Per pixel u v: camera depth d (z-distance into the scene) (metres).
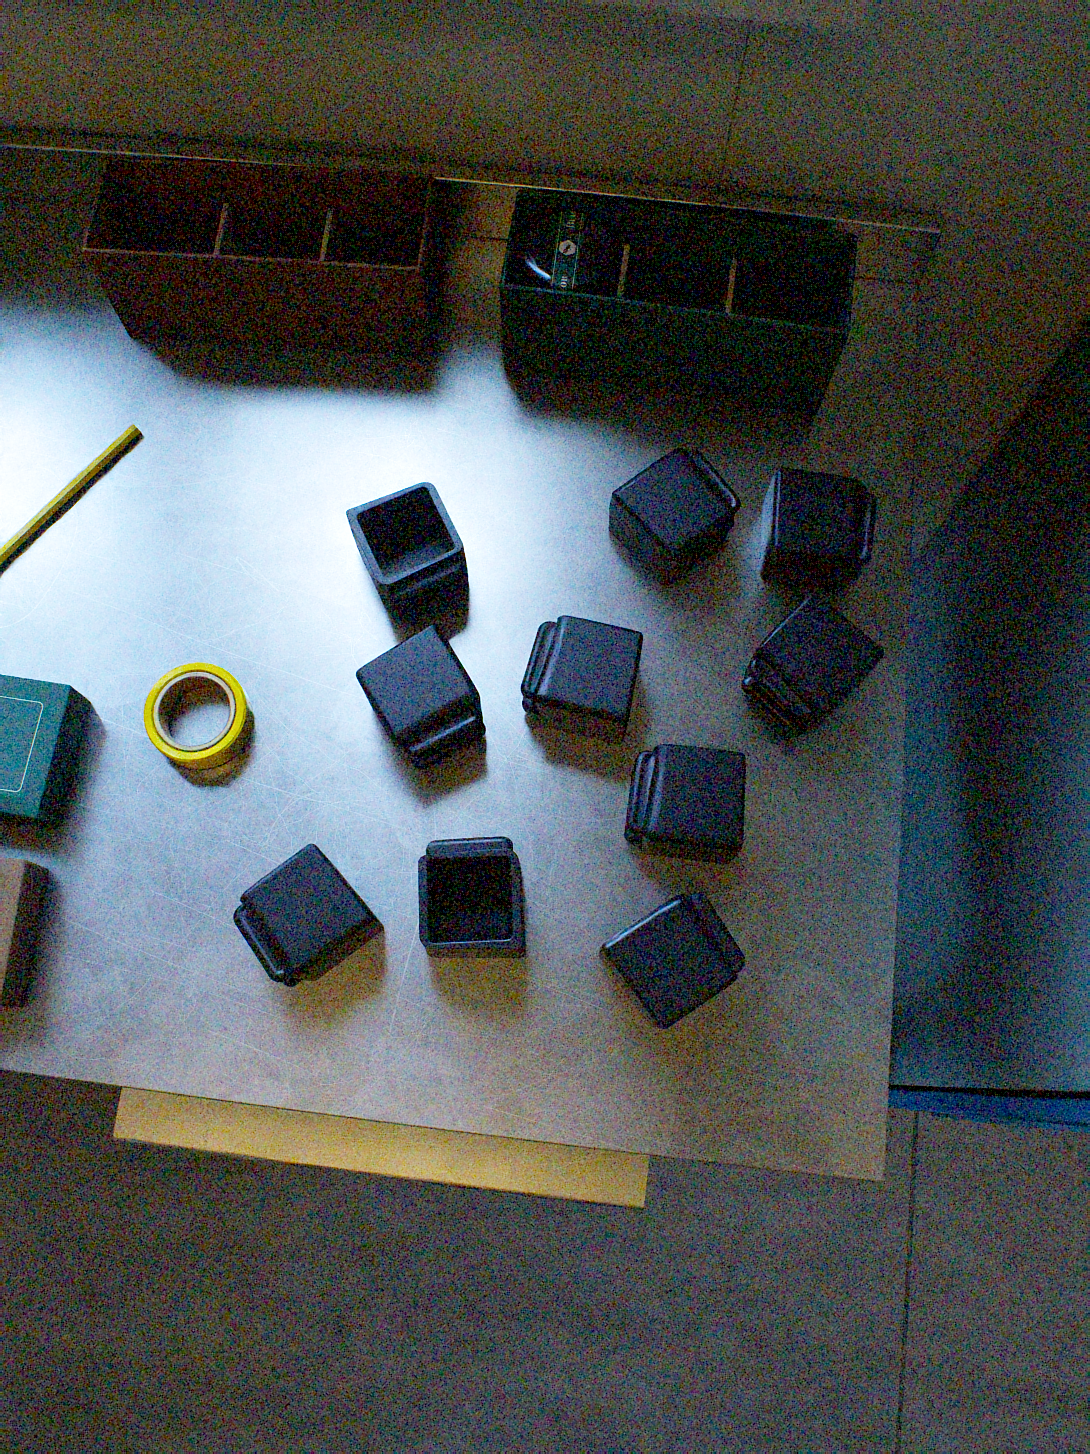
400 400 0.707
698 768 0.600
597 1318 1.358
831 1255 1.376
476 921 0.618
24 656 0.664
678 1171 1.402
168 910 0.626
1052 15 0.557
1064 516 0.772
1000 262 0.732
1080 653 0.723
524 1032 0.610
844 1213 1.389
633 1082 0.604
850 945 0.622
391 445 0.699
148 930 0.623
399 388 0.709
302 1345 1.348
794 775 0.647
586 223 0.649
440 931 0.616
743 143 0.665
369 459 0.697
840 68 0.606
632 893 0.629
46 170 0.717
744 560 0.680
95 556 0.680
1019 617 0.837
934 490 1.017
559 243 0.645
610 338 0.664
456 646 0.666
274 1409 1.330
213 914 0.626
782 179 0.688
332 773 0.646
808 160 0.671
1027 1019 0.739
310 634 0.668
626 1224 1.386
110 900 0.627
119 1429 1.322
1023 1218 1.387
